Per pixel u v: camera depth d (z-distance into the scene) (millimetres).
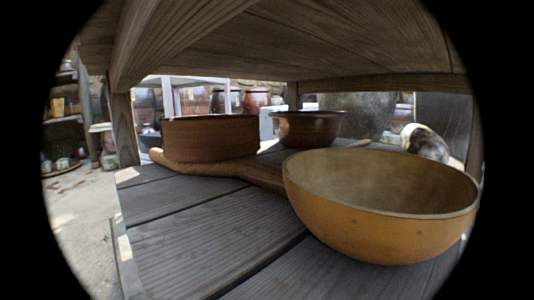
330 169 304
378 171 290
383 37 280
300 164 276
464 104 639
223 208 305
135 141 532
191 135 404
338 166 306
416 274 165
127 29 142
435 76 530
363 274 175
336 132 666
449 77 498
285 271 185
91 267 506
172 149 425
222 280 175
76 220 746
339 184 299
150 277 174
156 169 500
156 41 123
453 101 663
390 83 640
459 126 678
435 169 225
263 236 238
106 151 1417
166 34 112
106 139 1372
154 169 500
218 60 455
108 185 1139
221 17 95
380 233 122
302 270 185
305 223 185
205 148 410
